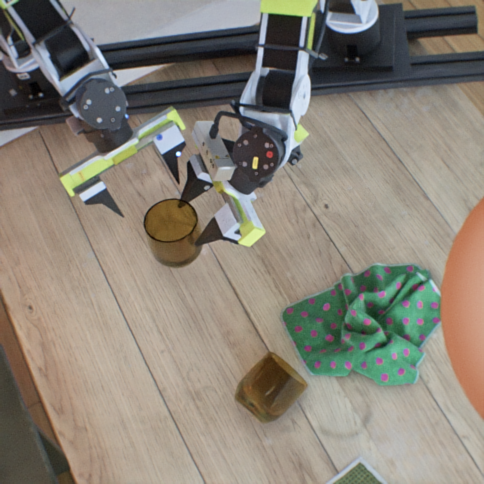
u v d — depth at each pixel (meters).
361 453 1.318
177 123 1.335
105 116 1.221
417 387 1.357
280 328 1.448
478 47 2.673
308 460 1.327
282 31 1.248
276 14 1.249
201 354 1.448
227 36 1.752
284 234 1.537
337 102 1.665
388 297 1.416
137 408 1.417
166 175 1.644
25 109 1.724
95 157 1.316
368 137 1.612
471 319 0.394
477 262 0.403
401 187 1.546
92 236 1.602
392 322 1.400
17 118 1.718
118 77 2.799
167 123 1.326
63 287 1.557
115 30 2.677
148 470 1.360
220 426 1.379
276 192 1.584
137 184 1.645
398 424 1.332
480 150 1.558
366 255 1.490
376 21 1.597
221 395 1.405
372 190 1.553
